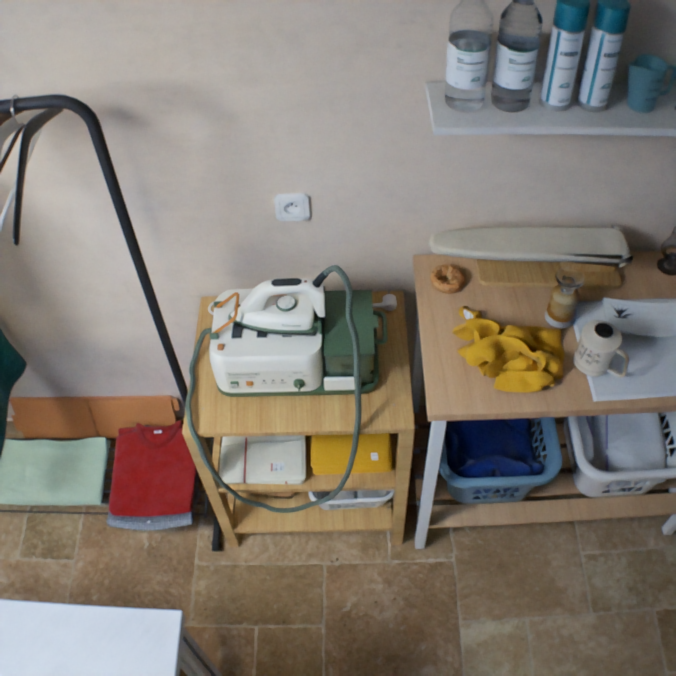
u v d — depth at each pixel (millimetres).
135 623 1318
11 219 1828
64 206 1797
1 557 2358
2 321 2161
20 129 1498
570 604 2183
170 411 2492
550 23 1401
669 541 2286
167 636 1301
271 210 1818
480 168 1708
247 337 1747
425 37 1436
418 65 1490
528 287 1834
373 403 1808
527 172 1714
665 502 2202
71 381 2415
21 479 2378
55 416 2521
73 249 1920
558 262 1865
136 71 1495
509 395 1638
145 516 2242
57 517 2447
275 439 2068
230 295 1764
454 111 1446
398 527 2228
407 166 1706
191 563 2332
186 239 1896
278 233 1881
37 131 1353
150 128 1615
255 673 2105
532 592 2217
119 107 1567
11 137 1621
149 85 1524
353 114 1591
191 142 1649
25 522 2438
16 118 1372
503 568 2272
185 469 2334
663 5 1352
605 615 2152
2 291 2052
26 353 2291
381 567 2298
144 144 1651
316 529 2242
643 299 1793
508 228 1805
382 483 2012
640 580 2212
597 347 1570
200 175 1727
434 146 1659
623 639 2100
